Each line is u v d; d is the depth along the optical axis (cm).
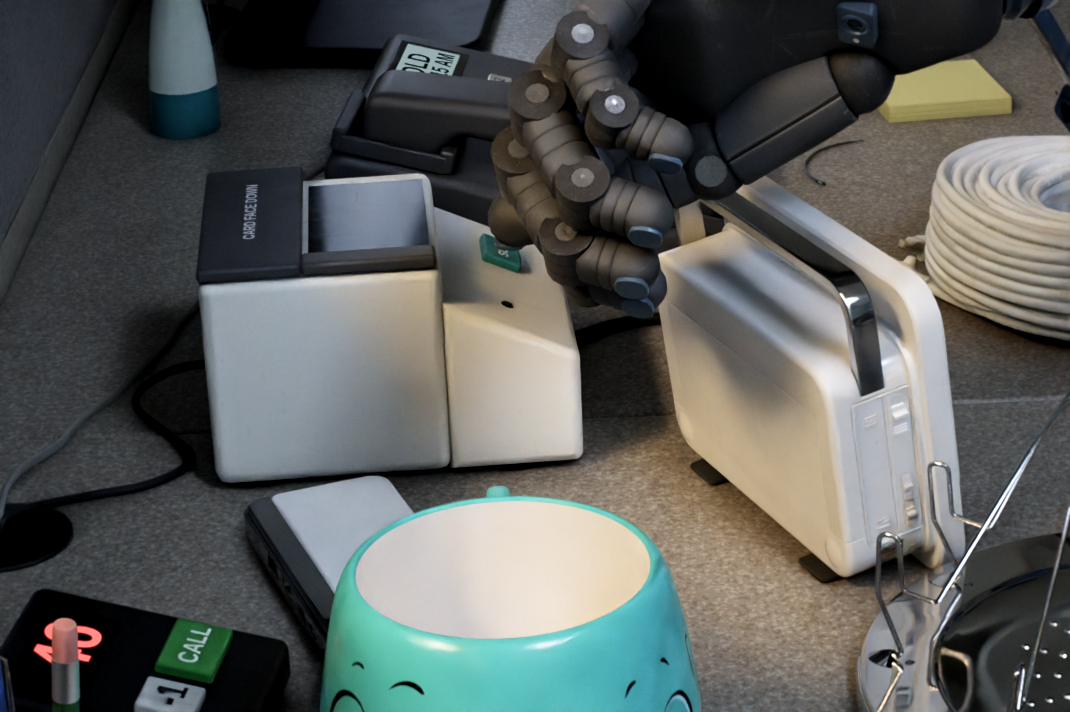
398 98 134.8
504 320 115.8
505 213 106.1
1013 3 101.5
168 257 143.4
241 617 107.4
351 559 88.3
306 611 104.9
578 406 117.0
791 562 109.7
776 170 151.6
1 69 141.7
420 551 91.6
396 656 83.8
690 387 115.7
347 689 85.7
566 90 97.8
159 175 155.3
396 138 135.4
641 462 118.7
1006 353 127.6
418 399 116.1
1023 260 125.9
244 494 117.4
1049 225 126.5
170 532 114.4
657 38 101.2
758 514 113.7
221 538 113.7
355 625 85.3
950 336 129.7
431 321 114.7
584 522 91.2
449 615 93.1
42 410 126.2
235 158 157.3
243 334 114.3
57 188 154.1
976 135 155.8
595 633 83.5
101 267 142.5
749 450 111.7
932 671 99.3
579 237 97.8
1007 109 159.0
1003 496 95.8
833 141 155.7
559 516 91.7
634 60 102.6
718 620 105.6
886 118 158.7
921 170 150.8
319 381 115.4
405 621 92.2
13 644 98.1
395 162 135.3
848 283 102.0
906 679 99.0
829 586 107.7
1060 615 103.3
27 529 114.8
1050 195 134.0
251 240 116.0
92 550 113.1
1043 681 99.0
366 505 112.3
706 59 101.7
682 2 99.3
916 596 98.9
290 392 115.5
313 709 100.7
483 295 117.5
